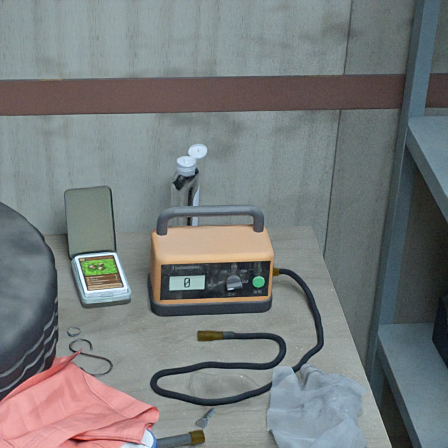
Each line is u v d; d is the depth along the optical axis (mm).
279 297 1947
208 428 1693
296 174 2087
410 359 2162
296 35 1956
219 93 1988
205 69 1966
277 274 1927
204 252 1858
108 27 1909
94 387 1732
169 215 1872
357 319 2262
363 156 2086
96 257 1969
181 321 1885
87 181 2042
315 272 2008
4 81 1930
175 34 1929
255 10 1925
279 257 2038
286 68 1983
